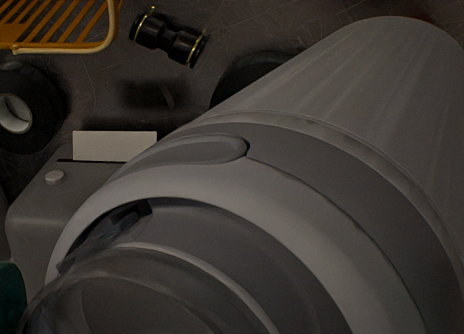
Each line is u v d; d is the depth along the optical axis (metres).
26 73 0.472
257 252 0.096
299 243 0.087
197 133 0.114
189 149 0.109
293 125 0.115
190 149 0.109
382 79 0.163
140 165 0.113
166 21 0.424
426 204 0.111
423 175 0.121
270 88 0.148
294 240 0.087
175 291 0.092
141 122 0.474
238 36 0.412
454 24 0.366
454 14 0.364
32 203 0.404
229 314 0.089
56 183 0.419
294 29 0.397
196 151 0.107
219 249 0.094
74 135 0.443
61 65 0.473
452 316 0.096
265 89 0.148
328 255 0.086
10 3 0.438
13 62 0.484
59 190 0.411
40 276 0.413
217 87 0.415
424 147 0.134
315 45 0.233
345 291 0.085
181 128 0.130
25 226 0.397
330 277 0.085
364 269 0.086
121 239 0.101
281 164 0.098
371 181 0.103
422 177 0.120
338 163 0.103
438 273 0.097
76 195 0.401
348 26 0.273
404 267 0.090
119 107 0.474
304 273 0.095
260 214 0.090
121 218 0.121
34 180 0.435
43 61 0.477
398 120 0.138
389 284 0.087
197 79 0.438
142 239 0.097
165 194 0.098
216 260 0.092
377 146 0.118
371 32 0.232
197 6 0.411
